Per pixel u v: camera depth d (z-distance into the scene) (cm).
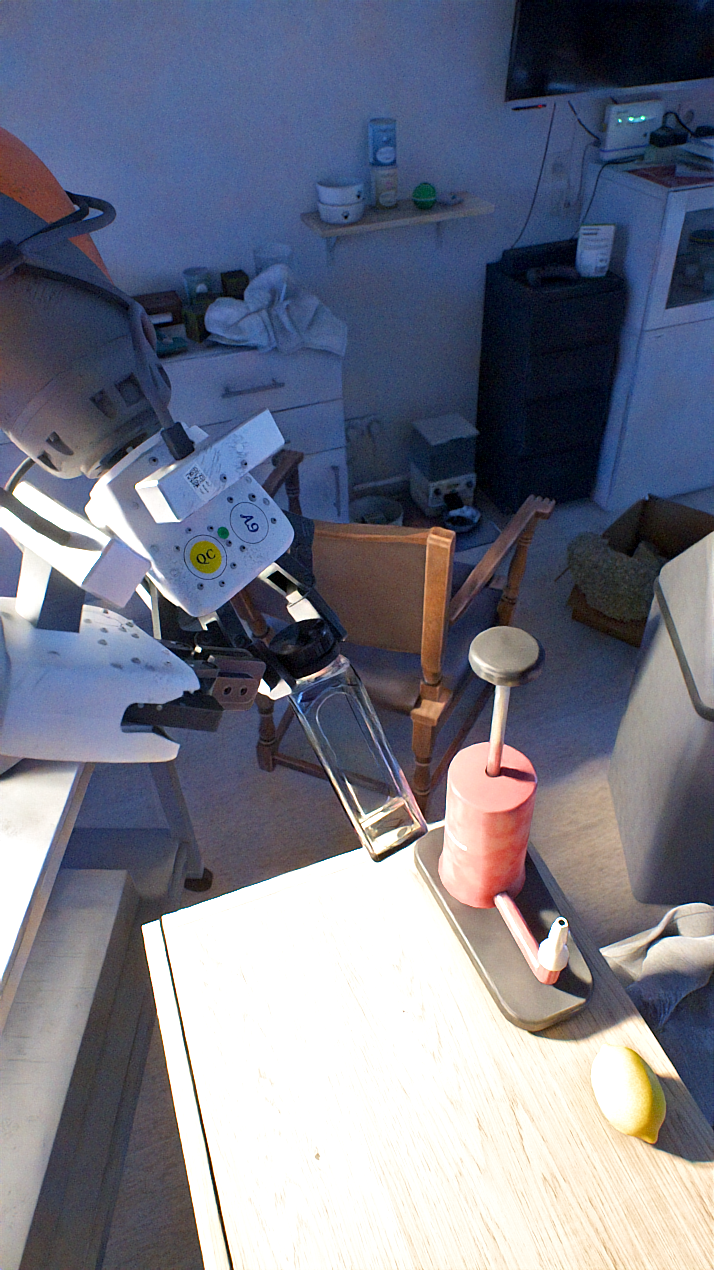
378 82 217.1
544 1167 66.1
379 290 252.8
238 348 210.0
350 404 273.8
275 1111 70.0
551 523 285.6
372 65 214.1
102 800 202.1
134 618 251.9
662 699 156.3
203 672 43.4
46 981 134.8
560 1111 69.2
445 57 219.0
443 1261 61.8
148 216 217.5
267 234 231.0
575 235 264.6
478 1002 76.3
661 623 157.6
